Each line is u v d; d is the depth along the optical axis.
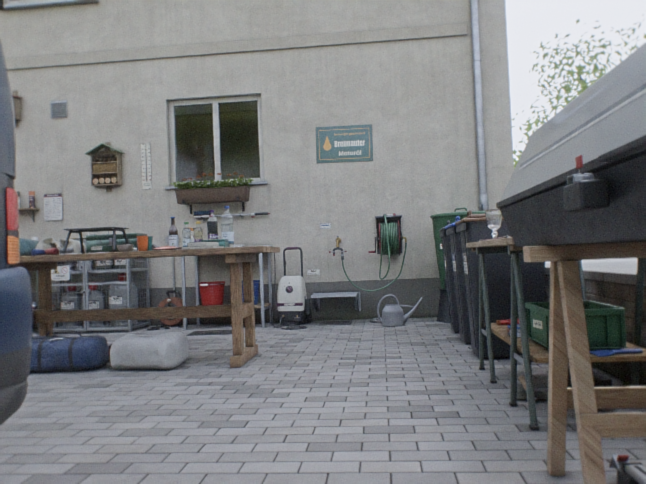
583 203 1.021
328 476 1.821
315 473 1.846
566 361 1.670
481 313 3.260
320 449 2.074
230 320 6.370
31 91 6.658
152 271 6.469
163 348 3.714
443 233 4.808
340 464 1.914
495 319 3.617
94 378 3.565
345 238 6.269
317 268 6.291
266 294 6.338
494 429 2.222
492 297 3.615
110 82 6.569
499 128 6.138
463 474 1.788
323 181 6.307
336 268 6.271
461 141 6.173
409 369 3.435
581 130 1.239
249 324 4.127
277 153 6.363
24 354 1.409
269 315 6.329
